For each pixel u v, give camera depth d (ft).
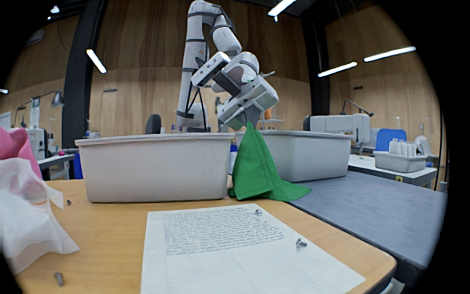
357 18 10.878
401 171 1.668
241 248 0.701
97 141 1.049
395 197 1.093
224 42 1.872
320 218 0.939
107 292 0.419
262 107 1.425
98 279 0.465
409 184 1.403
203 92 15.027
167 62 13.906
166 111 14.489
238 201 1.252
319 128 3.964
